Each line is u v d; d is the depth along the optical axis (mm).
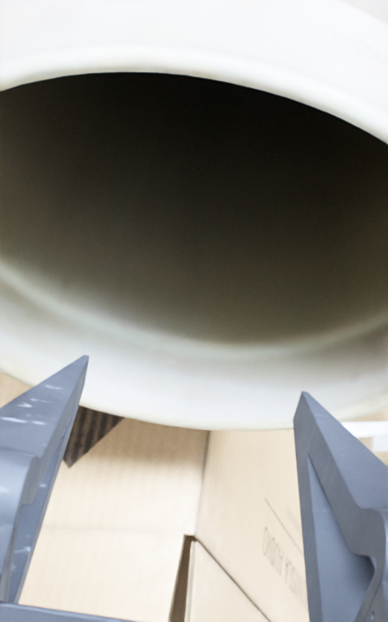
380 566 196
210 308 505
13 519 188
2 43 301
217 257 513
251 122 534
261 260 508
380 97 293
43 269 480
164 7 291
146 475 580
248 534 646
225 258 513
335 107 287
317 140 512
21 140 467
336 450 235
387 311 452
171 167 526
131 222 512
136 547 556
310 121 518
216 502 587
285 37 290
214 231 518
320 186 503
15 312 469
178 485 570
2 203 460
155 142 526
